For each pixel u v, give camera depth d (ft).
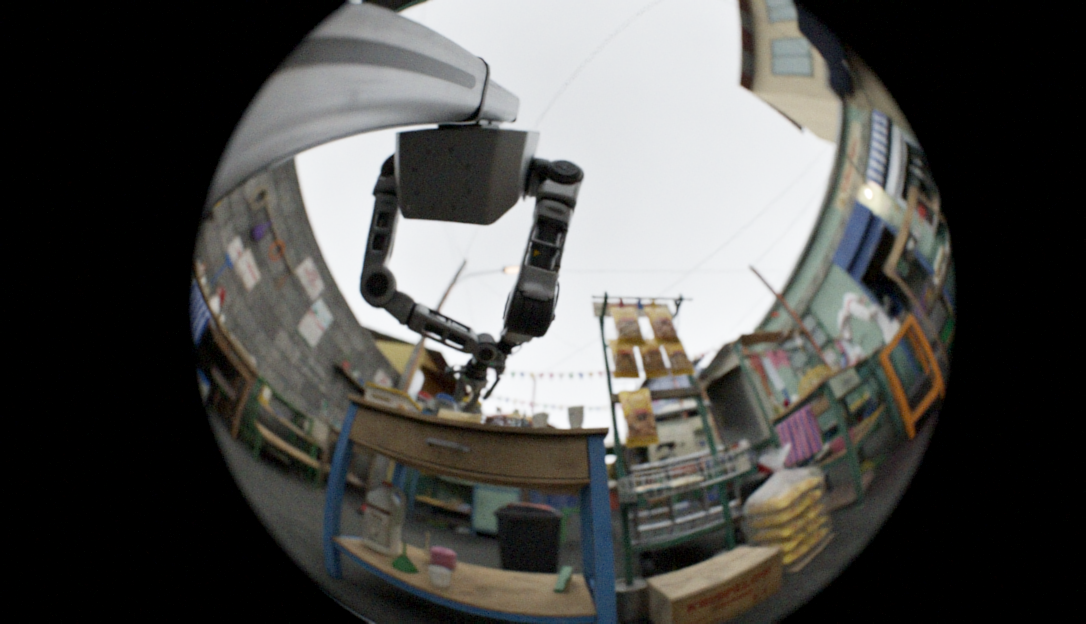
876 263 5.706
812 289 8.035
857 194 3.985
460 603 0.490
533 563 2.453
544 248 1.434
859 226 4.226
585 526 1.923
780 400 9.763
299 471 1.910
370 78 0.167
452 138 0.954
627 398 2.711
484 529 4.900
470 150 1.020
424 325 1.522
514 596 0.791
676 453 8.613
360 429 1.498
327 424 3.846
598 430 1.821
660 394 3.046
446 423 1.737
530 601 0.733
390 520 1.142
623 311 3.414
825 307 7.218
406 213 1.221
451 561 1.156
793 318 5.027
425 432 1.675
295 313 3.788
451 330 1.631
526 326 1.308
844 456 1.142
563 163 1.563
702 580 0.731
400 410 1.734
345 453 1.260
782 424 2.535
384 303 1.309
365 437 1.456
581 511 2.079
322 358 4.952
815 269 7.835
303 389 3.744
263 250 2.172
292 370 3.404
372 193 1.278
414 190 1.127
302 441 2.951
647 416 2.521
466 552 2.879
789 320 9.783
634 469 3.113
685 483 1.729
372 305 1.256
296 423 2.925
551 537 2.896
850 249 5.028
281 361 2.969
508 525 3.040
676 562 2.155
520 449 1.699
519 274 1.330
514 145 1.106
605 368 3.498
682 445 8.779
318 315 4.882
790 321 9.699
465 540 3.939
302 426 3.208
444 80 0.411
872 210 3.245
